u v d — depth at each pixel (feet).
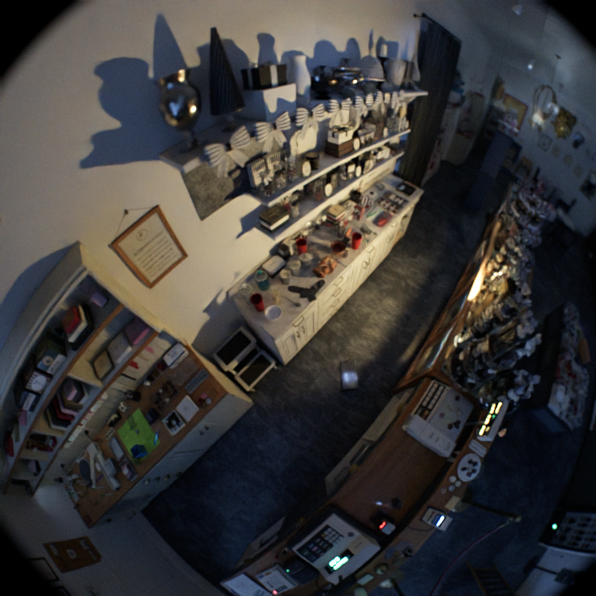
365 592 1.995
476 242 11.020
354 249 6.773
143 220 2.980
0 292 1.207
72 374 2.452
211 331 6.364
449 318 7.906
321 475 6.339
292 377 7.973
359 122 5.055
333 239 6.997
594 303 8.890
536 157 12.986
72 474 3.219
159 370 5.061
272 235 5.032
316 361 8.235
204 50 1.745
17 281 1.465
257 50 2.241
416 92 4.595
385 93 3.777
